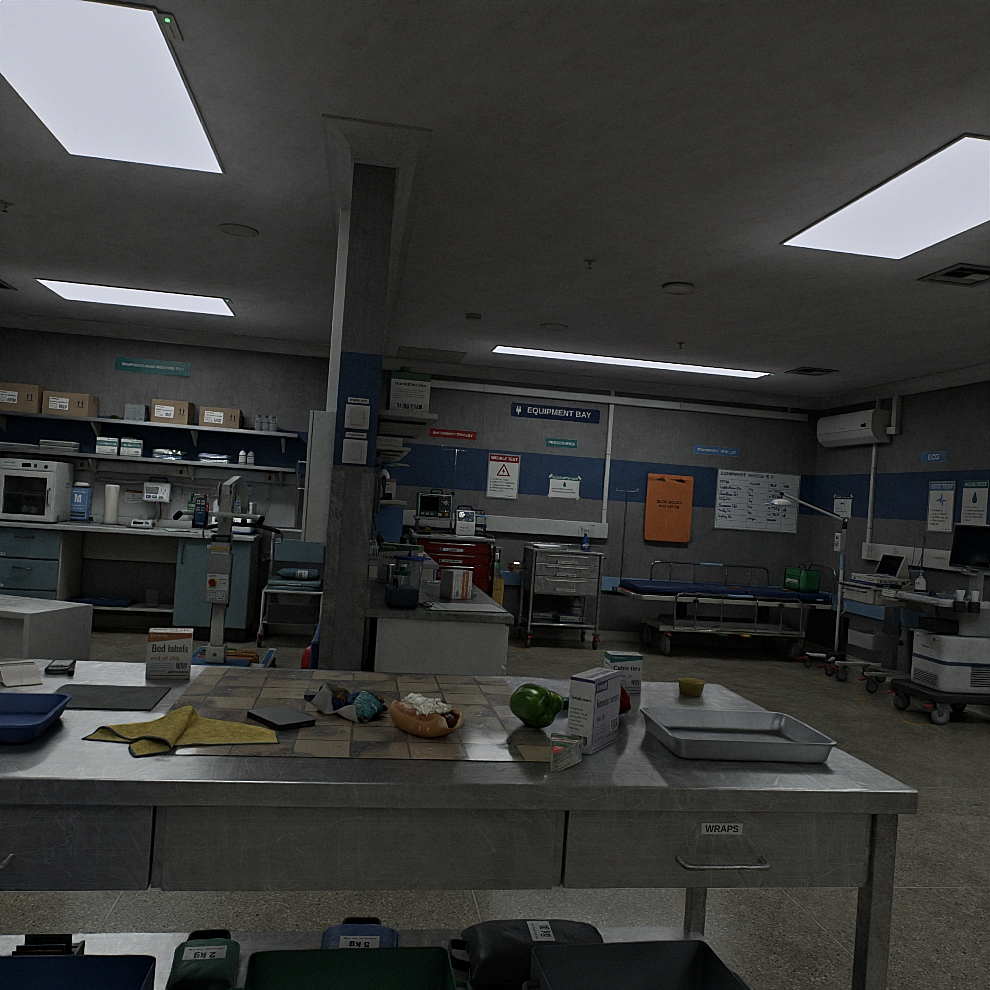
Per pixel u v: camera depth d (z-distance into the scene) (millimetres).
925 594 6111
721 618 7833
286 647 6975
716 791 1357
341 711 1585
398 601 3231
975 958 2648
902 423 7496
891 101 2582
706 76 2512
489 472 8315
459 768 1363
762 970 2489
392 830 1294
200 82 2774
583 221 3861
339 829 1281
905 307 4959
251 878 1261
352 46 2483
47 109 3047
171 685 1777
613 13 2226
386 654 3168
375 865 1291
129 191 3887
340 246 3579
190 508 7430
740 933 2702
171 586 7469
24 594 6729
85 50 2602
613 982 1755
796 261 4231
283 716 1546
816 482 8841
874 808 1402
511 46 2422
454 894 2831
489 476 8315
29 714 1485
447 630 3204
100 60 2658
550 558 7825
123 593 7405
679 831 1366
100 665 1916
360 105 2859
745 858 1385
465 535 7998
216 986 1718
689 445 8650
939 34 2218
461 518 7913
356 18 2335
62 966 1568
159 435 7442
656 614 8609
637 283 4846
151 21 2410
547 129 2941
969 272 4201
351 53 2523
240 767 1294
